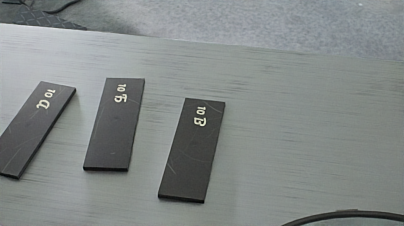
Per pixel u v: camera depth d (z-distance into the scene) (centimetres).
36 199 48.0
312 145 51.9
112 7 228.1
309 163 50.3
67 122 54.5
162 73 59.5
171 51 62.1
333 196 47.7
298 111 55.1
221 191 48.3
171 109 55.6
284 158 50.8
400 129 53.1
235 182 49.0
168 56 61.5
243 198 47.7
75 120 54.7
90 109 55.8
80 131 53.7
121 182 49.2
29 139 52.3
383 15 221.3
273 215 46.4
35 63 61.1
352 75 58.8
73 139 52.9
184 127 53.1
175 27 217.4
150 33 215.0
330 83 57.9
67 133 53.5
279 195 47.9
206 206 47.2
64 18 223.2
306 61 60.5
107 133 52.7
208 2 229.4
